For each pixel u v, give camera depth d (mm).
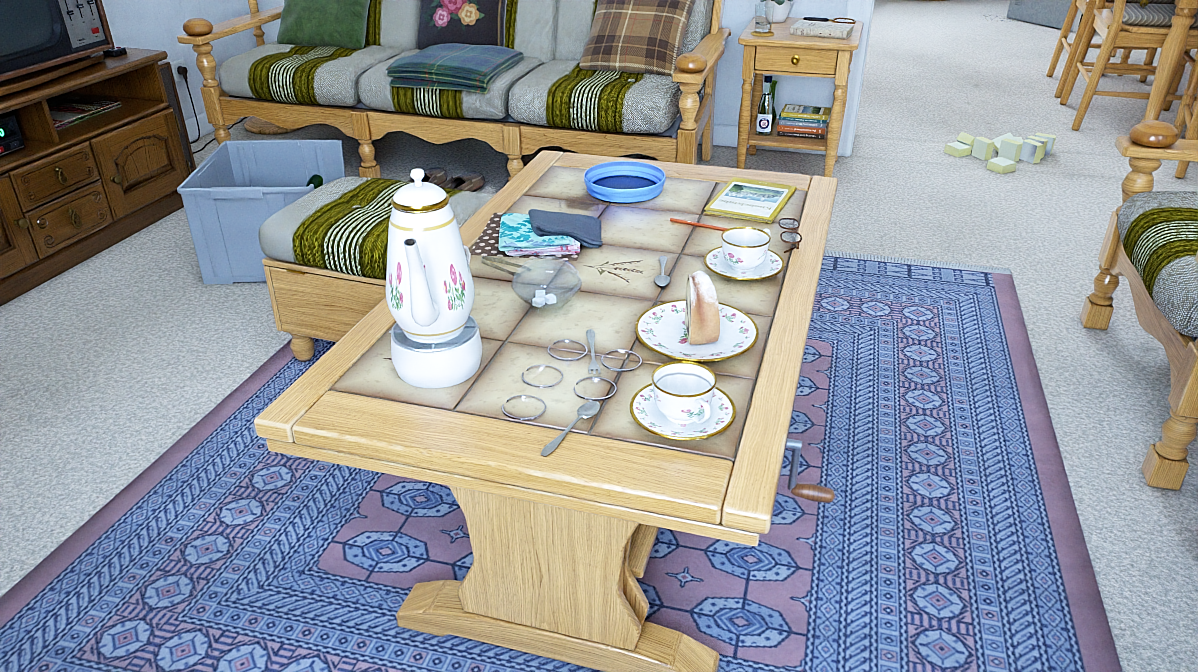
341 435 1239
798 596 1730
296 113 3562
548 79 3288
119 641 1648
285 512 1940
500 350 1434
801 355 1416
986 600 1722
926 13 6463
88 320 2679
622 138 3227
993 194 3509
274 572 1790
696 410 1217
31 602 1731
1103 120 4293
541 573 1497
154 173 3243
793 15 3697
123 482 2042
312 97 3457
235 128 4251
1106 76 4960
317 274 2267
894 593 1737
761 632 1655
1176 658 1620
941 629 1662
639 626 1505
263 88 3493
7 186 2695
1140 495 1993
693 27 3493
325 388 1339
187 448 2135
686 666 1524
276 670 1589
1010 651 1621
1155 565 1813
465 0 3577
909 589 1745
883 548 1840
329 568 1798
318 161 3137
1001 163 3704
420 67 3270
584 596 1495
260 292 2829
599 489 1150
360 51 3671
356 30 3693
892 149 3970
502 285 1622
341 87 3408
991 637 1647
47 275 2895
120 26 3651
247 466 2076
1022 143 3793
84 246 3016
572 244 1716
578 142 3282
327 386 1343
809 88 3818
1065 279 2885
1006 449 2121
